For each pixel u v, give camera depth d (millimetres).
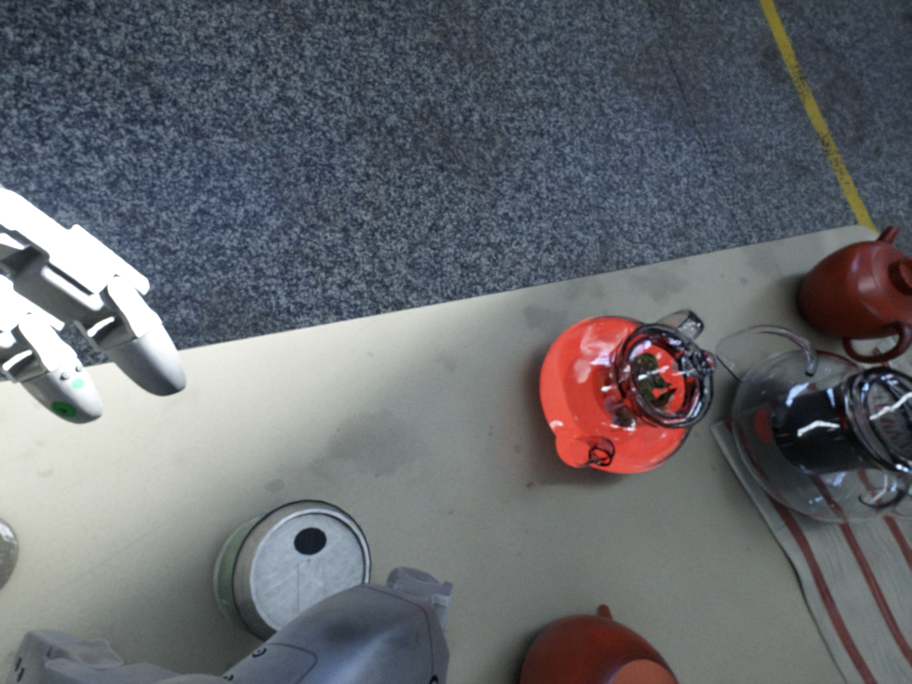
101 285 271
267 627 293
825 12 2346
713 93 1987
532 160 1617
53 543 365
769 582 555
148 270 1159
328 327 465
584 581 486
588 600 483
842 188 2091
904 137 2305
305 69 1424
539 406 518
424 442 468
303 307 1253
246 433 420
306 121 1385
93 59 1241
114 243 1151
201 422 412
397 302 1340
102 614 364
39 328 305
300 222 1306
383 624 185
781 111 2091
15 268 268
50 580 360
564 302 561
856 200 2100
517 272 1492
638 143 1793
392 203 1410
